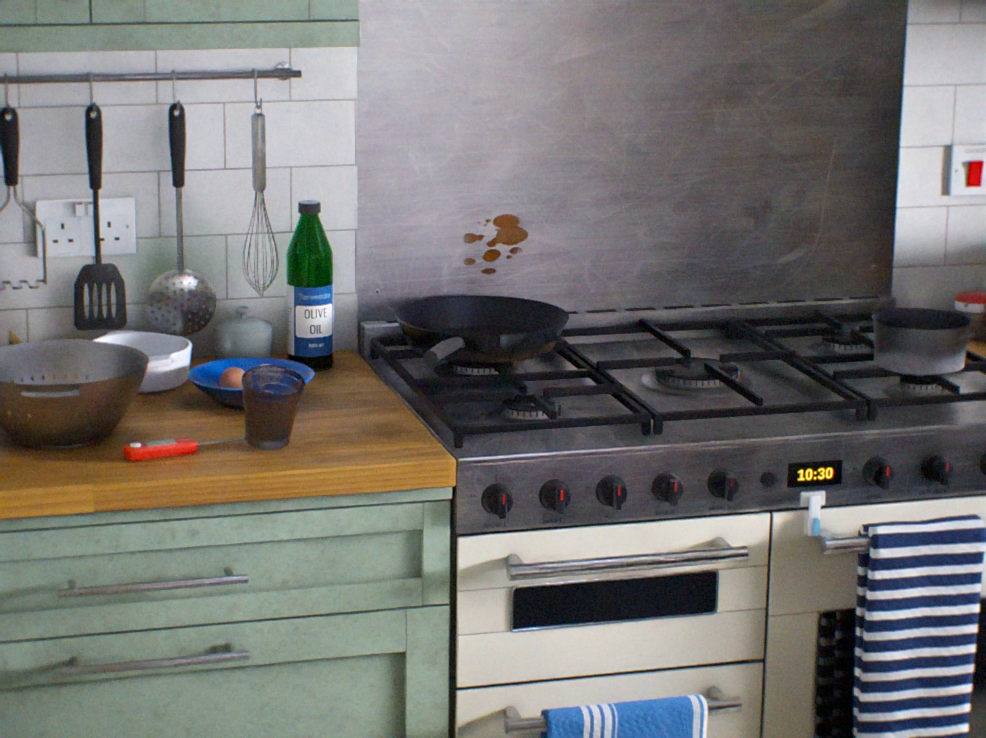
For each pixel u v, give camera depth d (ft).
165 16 9.991
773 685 10.563
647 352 11.764
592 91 11.702
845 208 12.251
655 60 11.754
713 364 11.197
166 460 9.732
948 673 10.511
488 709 10.193
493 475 9.940
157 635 9.701
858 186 12.240
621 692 10.355
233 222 11.336
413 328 10.976
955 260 12.485
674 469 10.171
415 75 11.428
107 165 11.098
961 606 10.447
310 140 11.342
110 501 9.429
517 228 11.768
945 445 10.519
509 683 10.306
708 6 11.762
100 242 10.952
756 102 11.963
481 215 11.701
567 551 10.111
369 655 10.018
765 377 11.299
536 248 11.826
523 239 11.792
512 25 11.502
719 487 10.165
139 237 11.226
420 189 11.579
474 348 10.879
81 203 11.062
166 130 11.135
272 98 11.239
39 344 10.310
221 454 9.830
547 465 9.998
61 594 9.391
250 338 11.078
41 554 9.476
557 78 11.634
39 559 9.505
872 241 12.342
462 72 11.490
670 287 12.084
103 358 10.309
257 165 11.053
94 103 10.710
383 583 9.926
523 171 11.705
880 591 10.312
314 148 11.357
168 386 10.800
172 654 9.740
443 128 11.534
